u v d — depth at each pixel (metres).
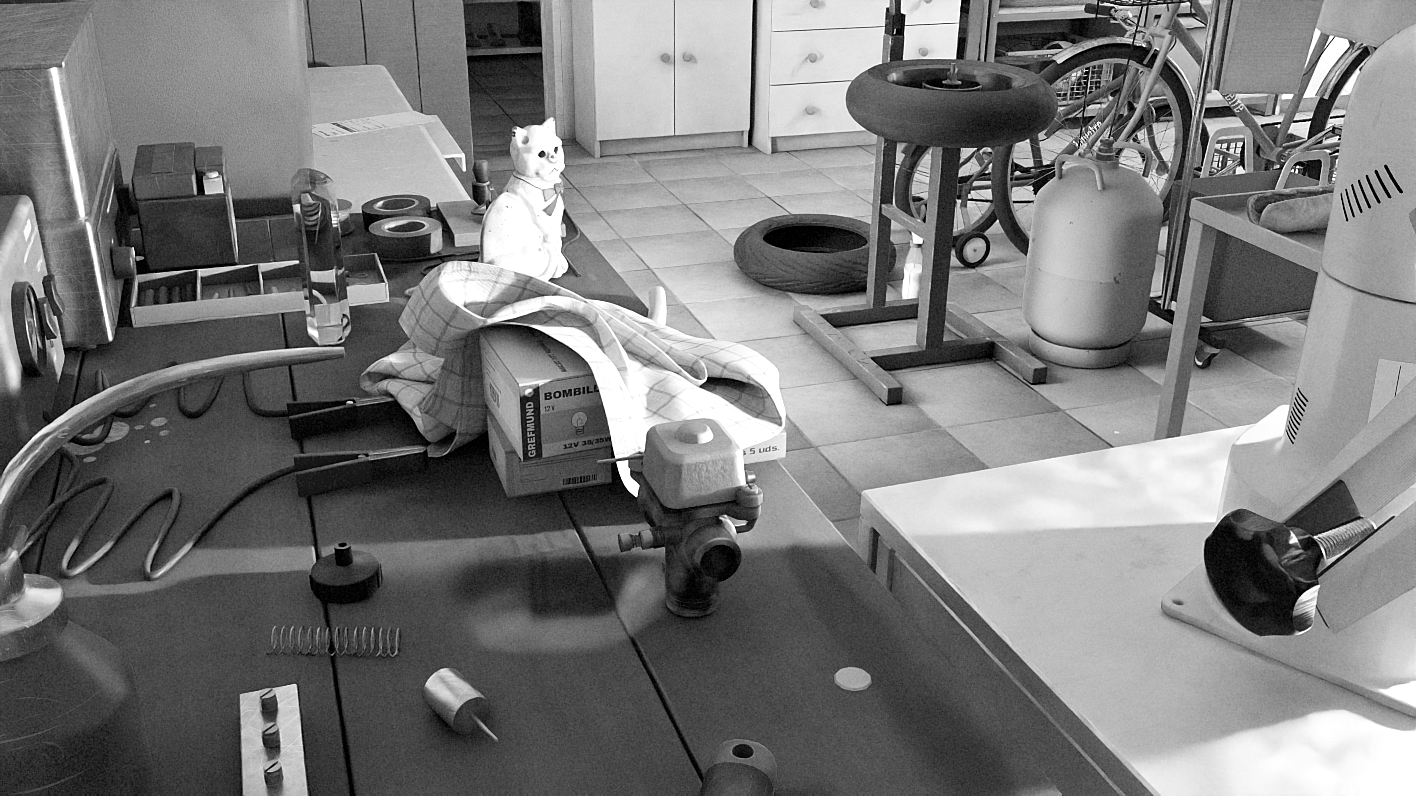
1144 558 0.696
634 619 0.644
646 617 0.646
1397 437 0.394
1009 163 3.685
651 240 4.124
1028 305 3.257
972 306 3.620
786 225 3.945
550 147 1.049
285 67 1.353
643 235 4.169
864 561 0.769
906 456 2.793
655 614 0.648
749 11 4.989
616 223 4.282
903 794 0.534
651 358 0.807
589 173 4.840
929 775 0.544
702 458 0.600
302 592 0.663
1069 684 0.597
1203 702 0.586
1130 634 0.633
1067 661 0.612
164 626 0.635
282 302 1.012
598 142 5.020
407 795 0.530
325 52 2.335
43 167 0.872
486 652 0.618
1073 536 0.716
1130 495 0.759
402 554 0.697
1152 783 0.537
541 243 1.080
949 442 2.856
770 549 0.705
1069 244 3.101
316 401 0.835
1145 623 0.641
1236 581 0.381
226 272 1.064
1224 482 0.644
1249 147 3.393
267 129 1.372
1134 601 0.659
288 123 1.377
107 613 0.644
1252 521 0.378
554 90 5.233
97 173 0.965
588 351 0.732
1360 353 0.569
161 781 0.536
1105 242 3.067
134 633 0.629
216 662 0.609
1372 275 0.557
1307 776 0.543
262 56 1.340
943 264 3.130
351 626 0.637
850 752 0.557
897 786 0.538
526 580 0.674
